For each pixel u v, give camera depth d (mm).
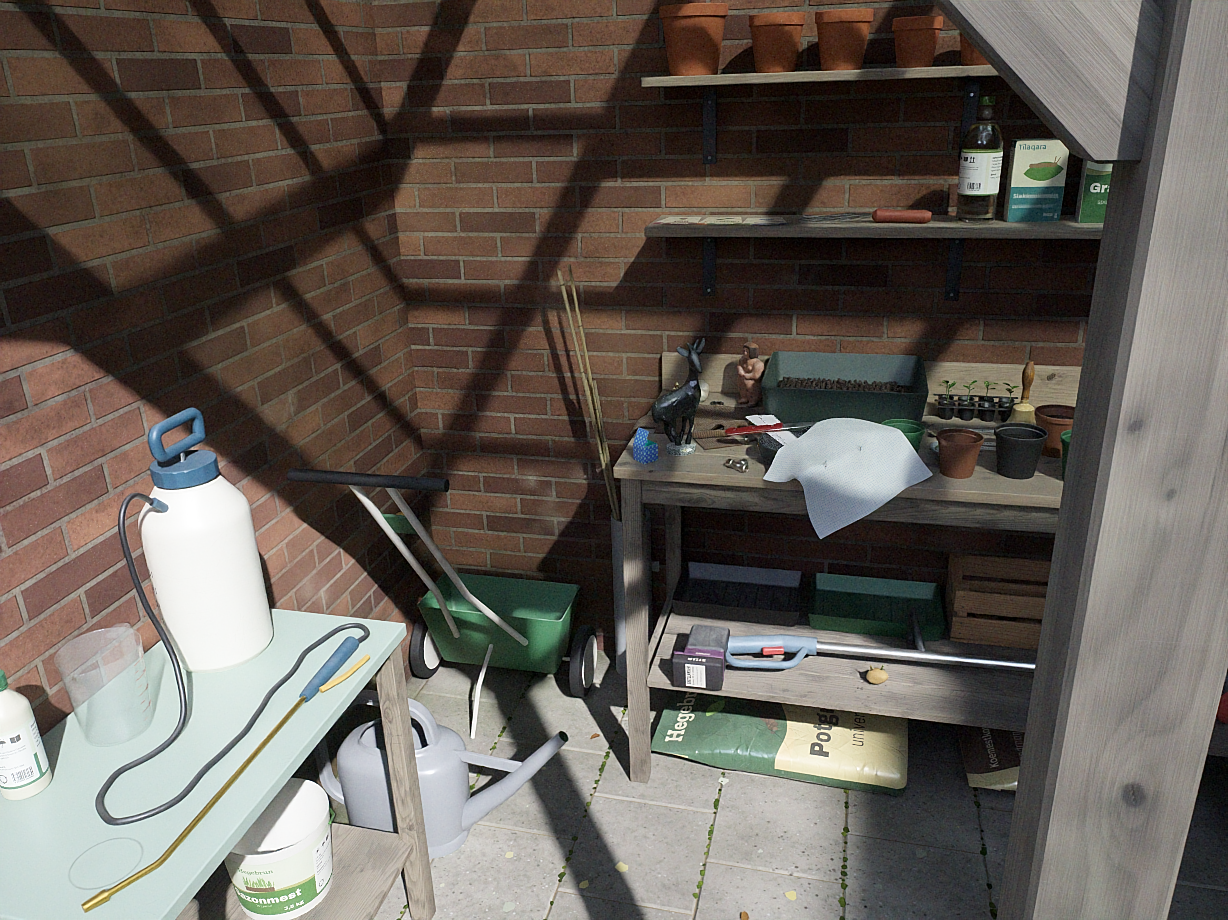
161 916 1162
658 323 2480
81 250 1525
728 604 2553
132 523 1671
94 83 1530
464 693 2732
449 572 2207
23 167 1410
